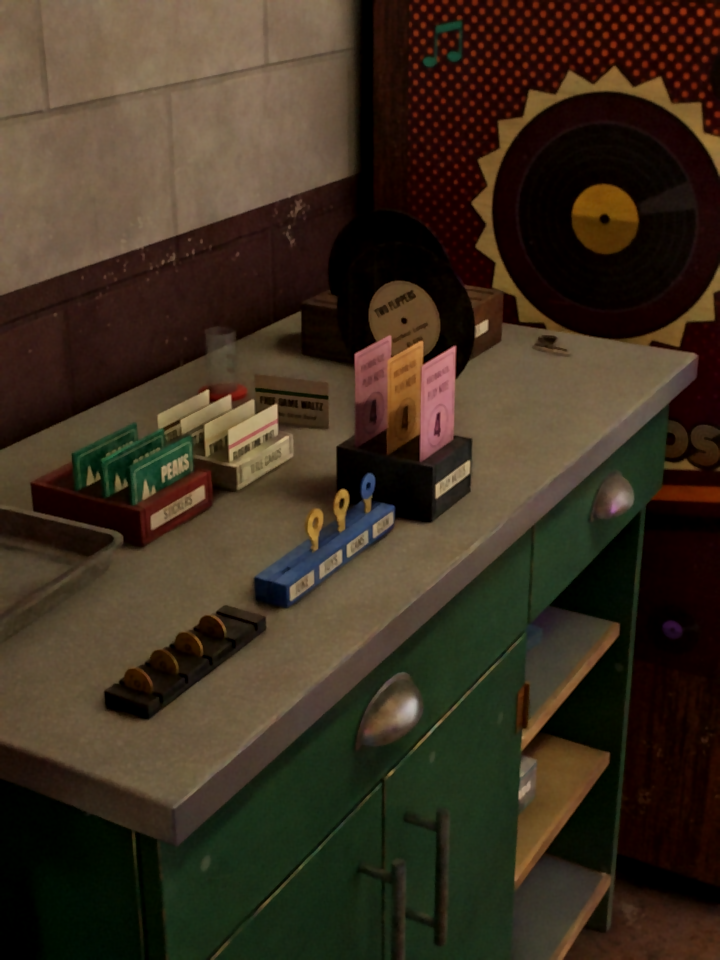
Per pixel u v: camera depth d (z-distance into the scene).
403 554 1.242
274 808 1.085
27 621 1.120
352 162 2.009
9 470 1.419
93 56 1.505
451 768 1.385
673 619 2.002
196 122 1.681
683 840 2.125
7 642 1.103
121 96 1.556
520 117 1.857
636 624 2.035
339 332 1.712
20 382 1.507
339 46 1.919
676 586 1.981
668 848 2.144
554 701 1.733
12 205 1.445
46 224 1.493
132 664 1.072
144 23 1.565
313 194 1.937
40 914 1.047
